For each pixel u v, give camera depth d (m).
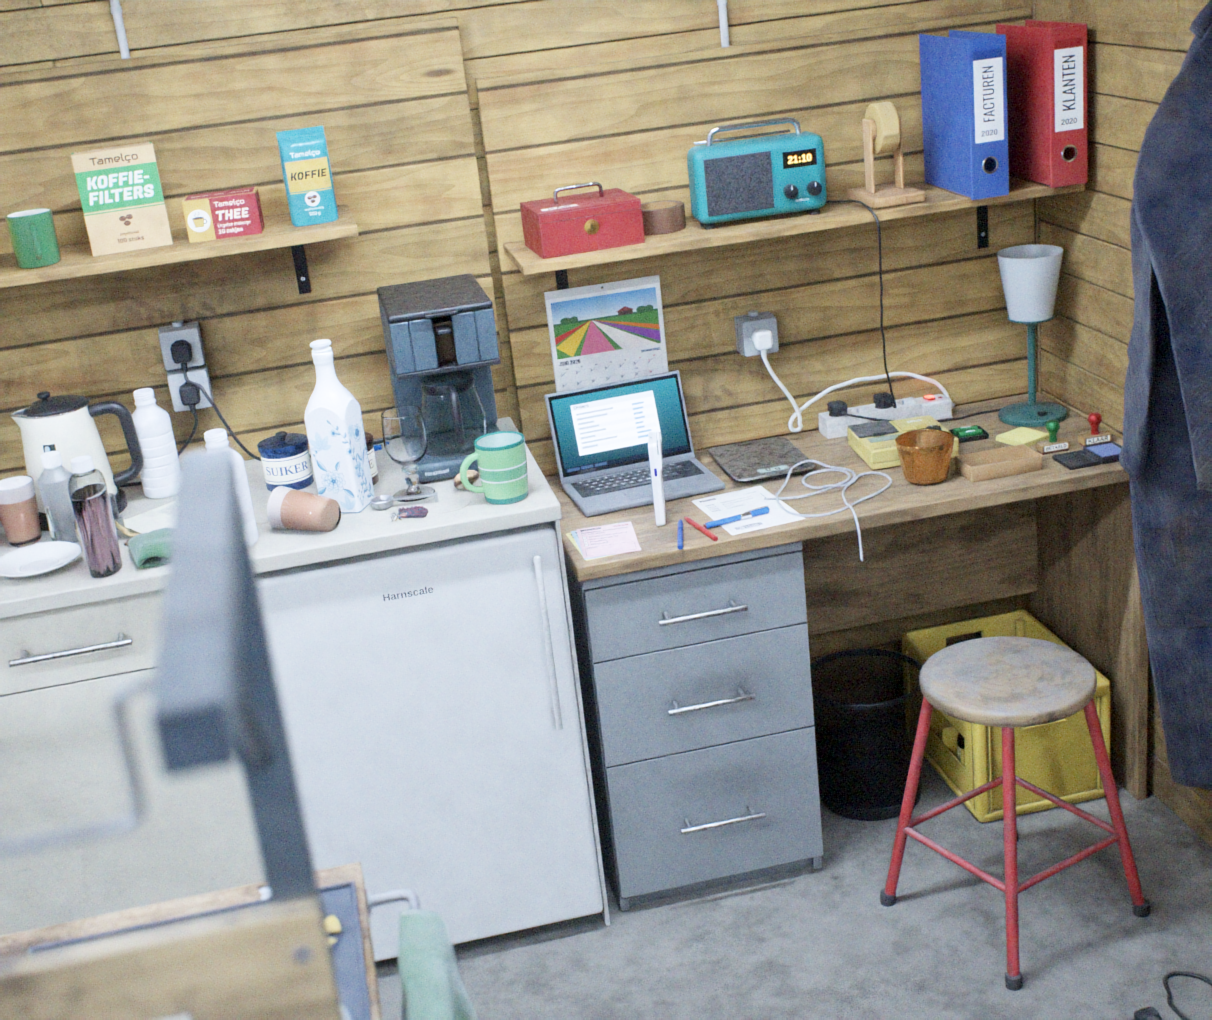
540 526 2.840
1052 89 3.037
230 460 0.907
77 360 3.084
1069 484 3.024
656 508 2.998
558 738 2.952
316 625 2.784
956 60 3.035
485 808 2.967
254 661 0.947
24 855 2.808
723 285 3.305
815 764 3.124
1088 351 3.290
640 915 3.144
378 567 2.773
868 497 3.027
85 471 2.637
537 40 3.121
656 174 3.202
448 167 3.113
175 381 3.077
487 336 2.891
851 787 3.496
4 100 2.910
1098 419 3.149
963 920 3.017
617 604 2.927
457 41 3.041
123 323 3.079
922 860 3.215
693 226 3.131
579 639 3.074
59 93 2.926
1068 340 3.368
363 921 1.699
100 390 3.111
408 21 3.060
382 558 2.780
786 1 3.196
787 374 3.397
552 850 3.025
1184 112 2.472
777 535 2.931
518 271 3.207
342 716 2.848
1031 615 3.594
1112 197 3.089
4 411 3.086
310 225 2.909
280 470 2.985
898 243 3.354
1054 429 3.136
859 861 3.235
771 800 3.130
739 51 3.158
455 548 2.795
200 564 0.755
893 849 3.046
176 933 0.980
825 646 3.685
